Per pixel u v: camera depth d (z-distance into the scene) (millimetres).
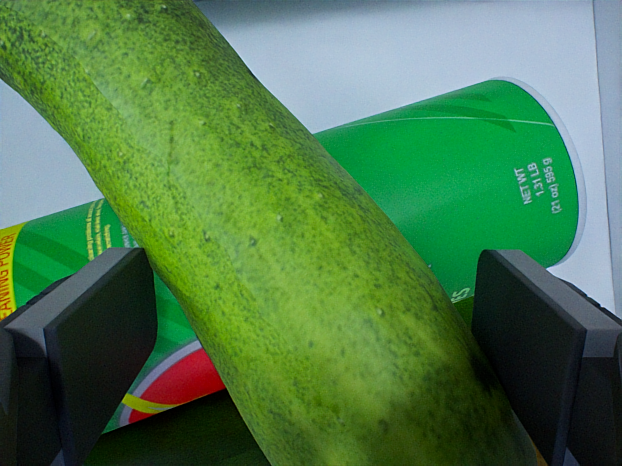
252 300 79
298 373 76
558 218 136
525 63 198
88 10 86
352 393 74
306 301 77
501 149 132
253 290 79
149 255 93
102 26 86
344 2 182
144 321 94
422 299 81
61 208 172
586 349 64
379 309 77
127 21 87
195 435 149
